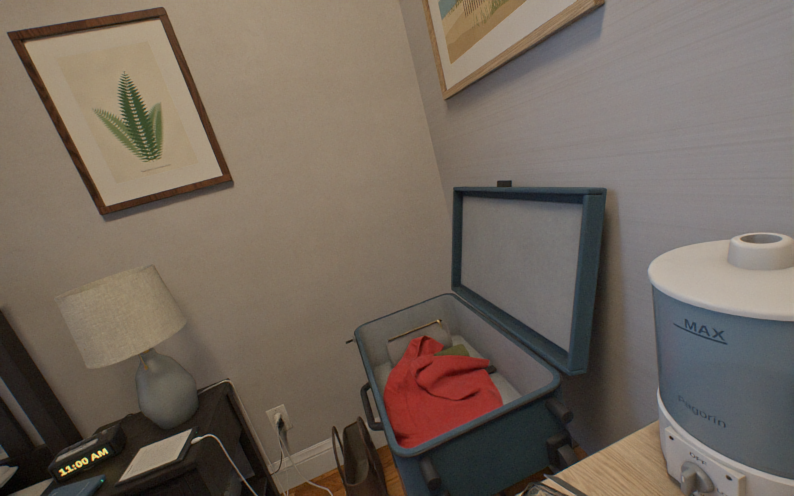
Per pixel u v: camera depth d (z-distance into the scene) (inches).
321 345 50.47
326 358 51.07
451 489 23.04
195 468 33.38
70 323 32.71
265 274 46.38
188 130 40.40
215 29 39.61
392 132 47.28
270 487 50.08
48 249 39.38
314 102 43.91
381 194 48.54
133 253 41.73
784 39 12.89
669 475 14.36
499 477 24.00
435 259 52.74
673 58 16.59
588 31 20.38
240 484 48.71
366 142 46.60
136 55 37.74
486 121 33.90
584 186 24.55
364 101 45.52
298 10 41.47
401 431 30.95
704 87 15.77
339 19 42.85
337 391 52.59
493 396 32.05
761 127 14.32
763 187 14.90
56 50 35.87
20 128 36.67
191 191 42.12
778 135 13.90
